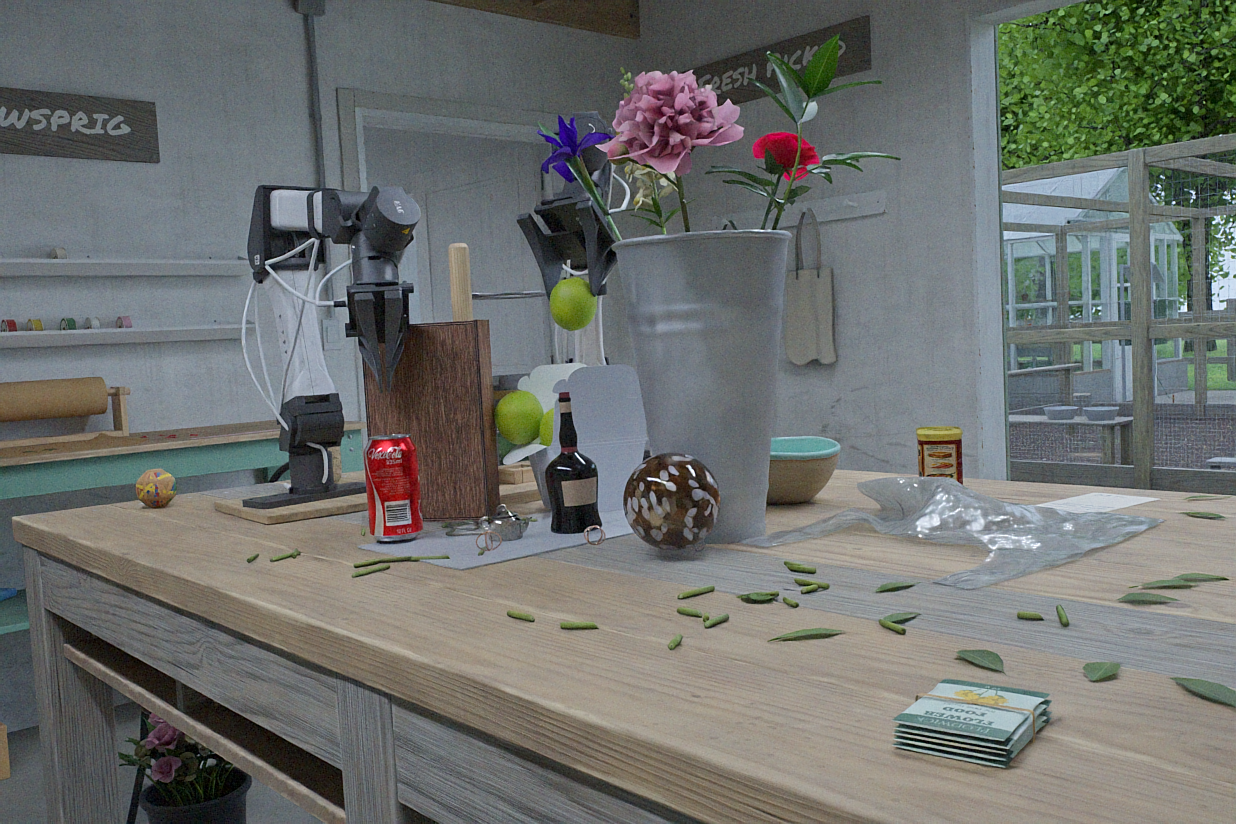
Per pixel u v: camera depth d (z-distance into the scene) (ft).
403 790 2.785
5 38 11.096
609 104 16.470
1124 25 85.436
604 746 2.125
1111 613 2.694
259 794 9.283
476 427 4.591
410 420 4.646
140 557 4.212
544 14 15.472
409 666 2.667
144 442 10.413
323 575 3.679
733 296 3.706
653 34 16.489
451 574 3.583
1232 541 3.441
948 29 12.855
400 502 4.139
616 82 16.555
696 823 1.977
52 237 11.418
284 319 5.241
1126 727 1.951
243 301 12.783
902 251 13.582
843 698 2.183
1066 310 39.286
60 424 11.500
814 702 2.169
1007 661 2.362
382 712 2.819
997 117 13.204
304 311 5.261
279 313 5.281
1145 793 1.680
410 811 2.842
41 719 5.542
